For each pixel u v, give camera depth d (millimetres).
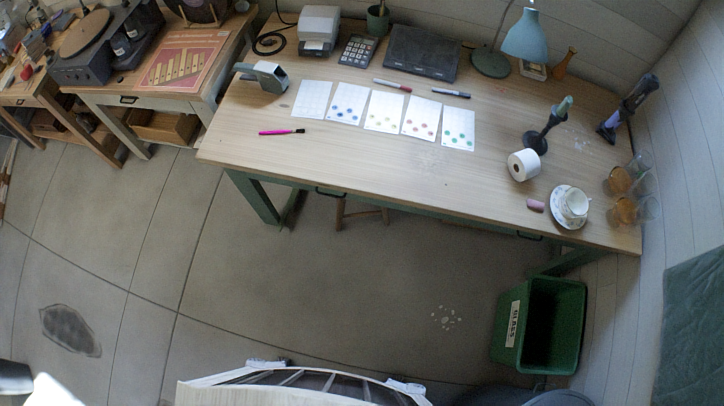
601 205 949
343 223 1710
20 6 1002
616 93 1148
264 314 1547
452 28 1151
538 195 954
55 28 1071
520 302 1293
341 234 1691
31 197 1716
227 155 978
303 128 1002
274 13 1207
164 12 1189
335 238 1683
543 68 1120
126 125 1774
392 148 993
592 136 1042
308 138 1000
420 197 943
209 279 1593
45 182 1759
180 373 1420
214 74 1053
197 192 1751
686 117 749
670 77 824
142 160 1817
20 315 1411
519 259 1660
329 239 1681
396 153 988
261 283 1597
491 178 969
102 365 1387
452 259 1657
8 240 1588
